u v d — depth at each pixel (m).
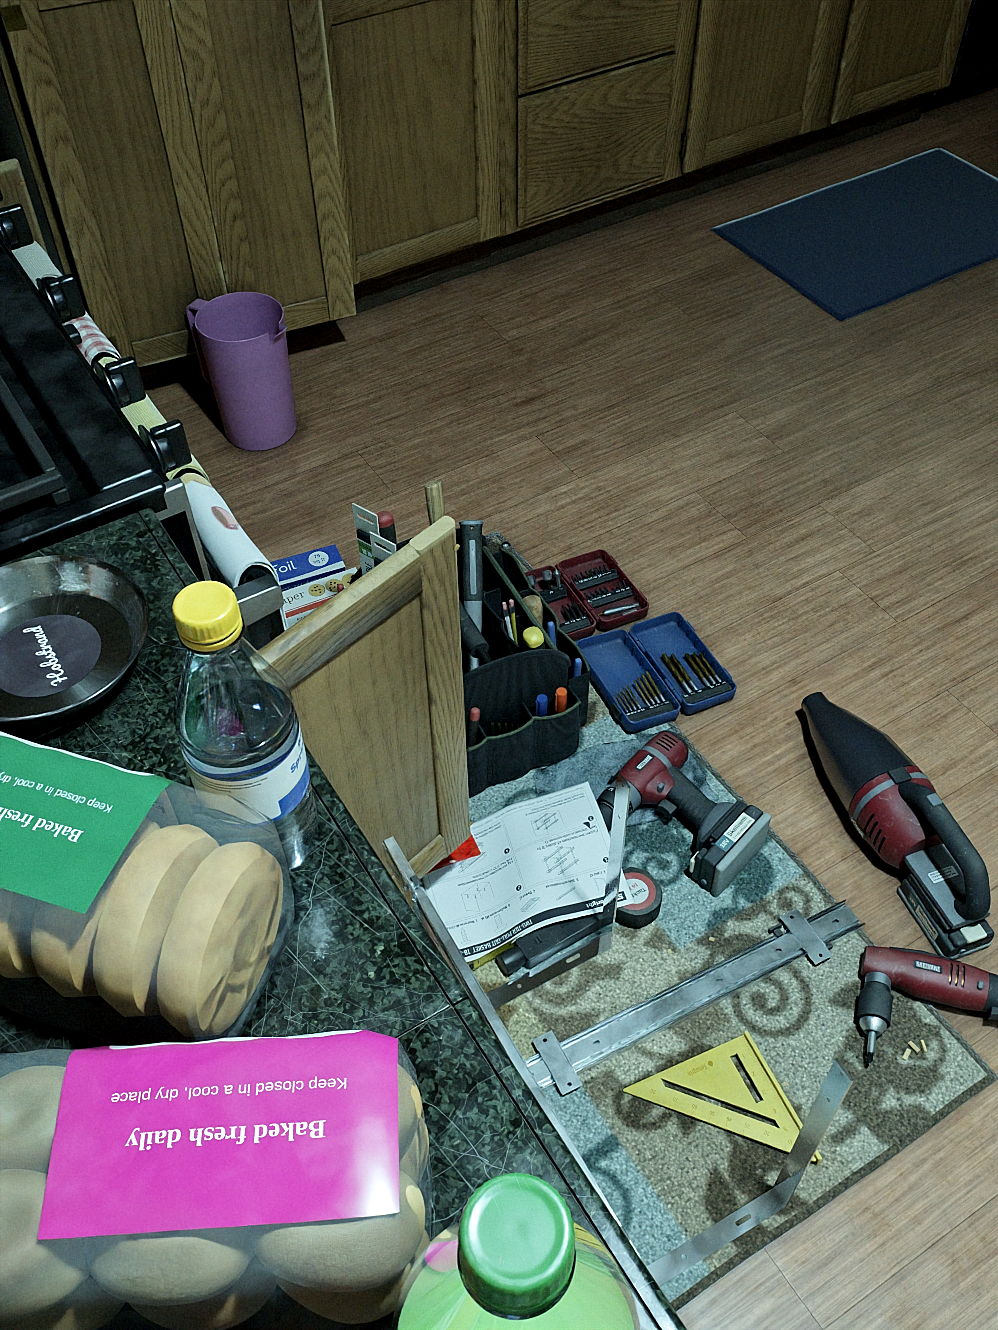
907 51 2.997
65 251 2.207
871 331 2.658
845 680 2.012
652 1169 1.494
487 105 2.455
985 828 1.820
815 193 3.041
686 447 2.408
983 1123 1.533
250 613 1.104
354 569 2.104
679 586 2.158
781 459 2.381
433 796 1.531
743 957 1.671
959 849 1.612
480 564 1.921
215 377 2.300
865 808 1.736
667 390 2.529
